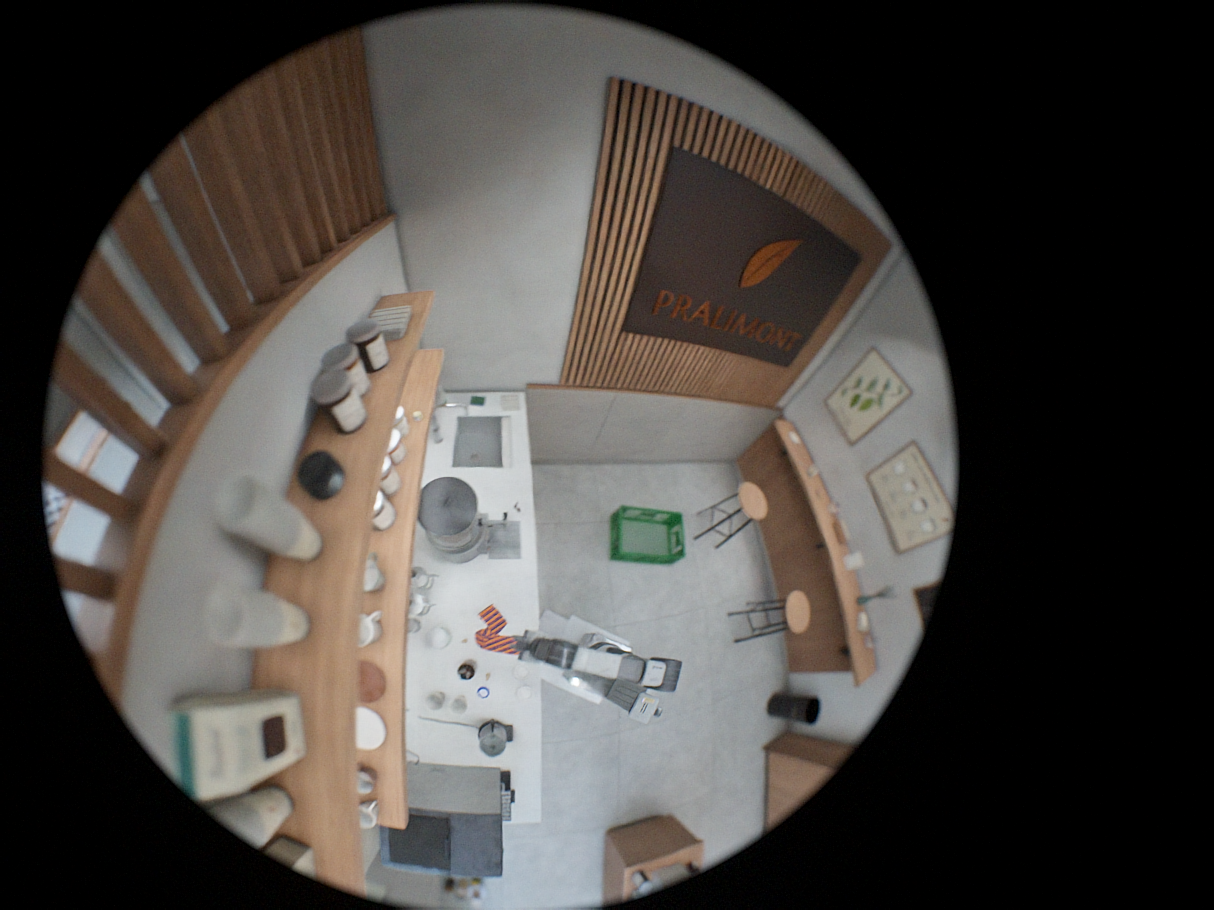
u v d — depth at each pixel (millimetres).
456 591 1238
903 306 548
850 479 1176
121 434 166
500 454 1871
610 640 1053
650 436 2336
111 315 121
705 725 1329
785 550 1815
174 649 179
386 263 962
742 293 1092
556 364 1729
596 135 625
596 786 1169
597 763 1286
